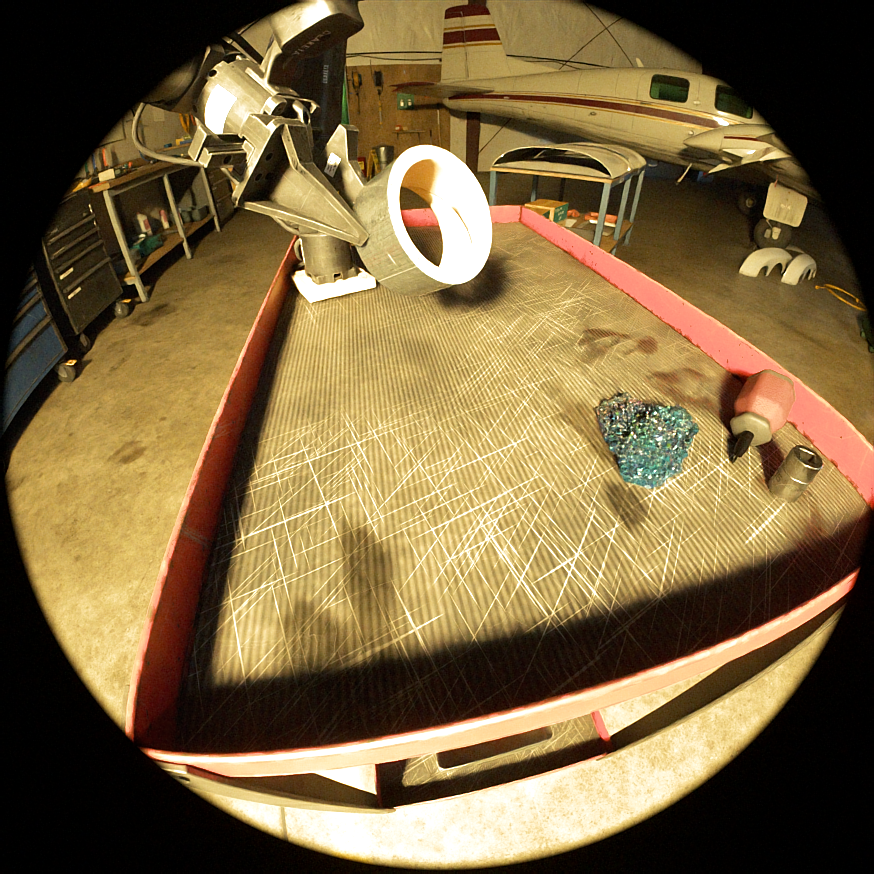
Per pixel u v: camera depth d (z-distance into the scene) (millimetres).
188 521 185
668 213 5247
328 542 208
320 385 324
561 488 236
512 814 671
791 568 187
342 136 258
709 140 3282
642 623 172
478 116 7350
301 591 186
